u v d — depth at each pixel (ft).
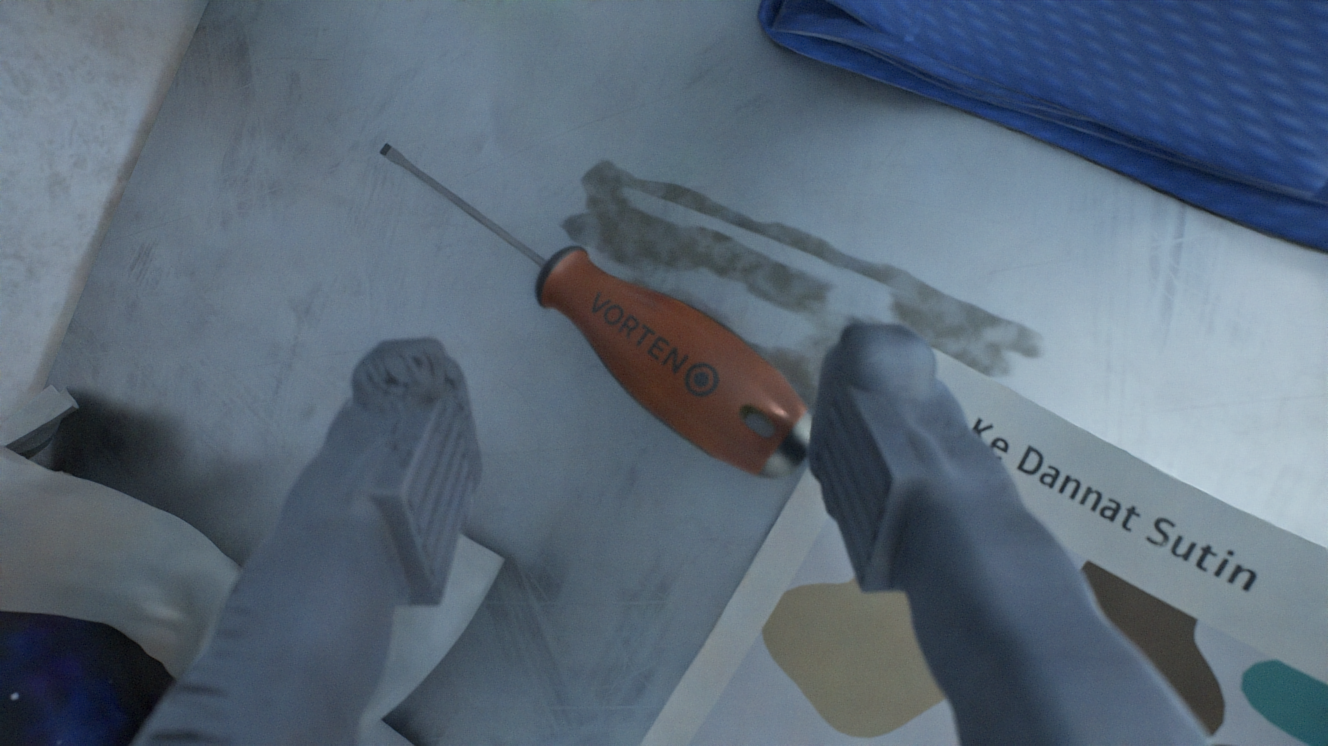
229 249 0.678
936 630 0.264
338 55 0.664
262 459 0.640
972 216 0.487
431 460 0.326
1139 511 0.436
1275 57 0.414
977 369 0.476
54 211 0.724
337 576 0.254
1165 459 0.437
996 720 0.211
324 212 0.646
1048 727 0.185
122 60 0.722
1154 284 0.448
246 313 0.663
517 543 0.560
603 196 0.568
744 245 0.532
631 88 0.570
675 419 0.463
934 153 0.498
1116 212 0.459
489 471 0.572
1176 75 0.428
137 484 0.687
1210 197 0.438
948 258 0.490
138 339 0.706
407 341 0.366
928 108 0.502
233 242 0.678
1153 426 0.441
